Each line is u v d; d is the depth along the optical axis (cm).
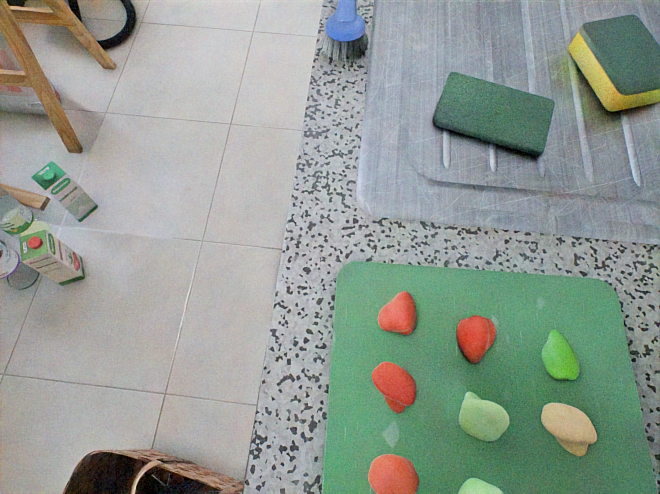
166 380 122.7
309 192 42.3
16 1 175.0
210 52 172.6
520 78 48.5
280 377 35.4
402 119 45.6
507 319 36.1
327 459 32.0
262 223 142.3
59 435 117.1
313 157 43.9
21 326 129.0
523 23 51.8
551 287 37.2
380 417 33.1
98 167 151.2
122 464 105.9
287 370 35.6
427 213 40.9
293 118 159.4
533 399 33.6
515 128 44.4
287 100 162.7
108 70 169.0
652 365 35.6
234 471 113.6
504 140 43.8
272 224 142.2
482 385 34.0
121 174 150.0
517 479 31.4
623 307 37.6
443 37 51.0
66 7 138.3
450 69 48.9
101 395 121.2
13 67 141.4
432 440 32.5
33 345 126.8
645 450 32.1
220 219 143.0
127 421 118.5
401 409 32.4
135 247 139.1
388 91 47.0
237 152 153.5
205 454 115.2
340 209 41.5
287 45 173.9
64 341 127.2
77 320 129.7
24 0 176.7
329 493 31.1
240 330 128.3
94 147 154.6
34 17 143.2
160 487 104.6
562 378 33.4
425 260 39.4
